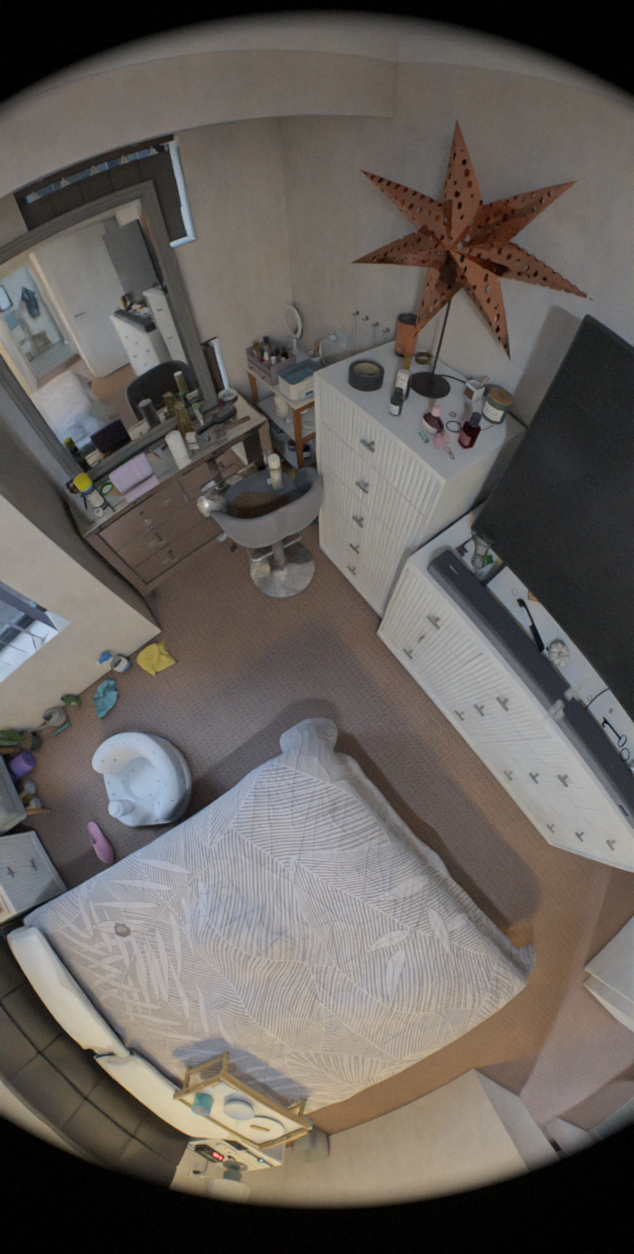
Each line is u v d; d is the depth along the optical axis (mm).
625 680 977
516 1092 1019
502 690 1292
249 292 1436
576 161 346
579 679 1147
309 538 2423
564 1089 942
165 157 693
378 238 971
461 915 1217
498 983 1033
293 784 1376
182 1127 613
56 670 1757
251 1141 546
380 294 1182
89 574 1451
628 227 400
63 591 1407
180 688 2106
